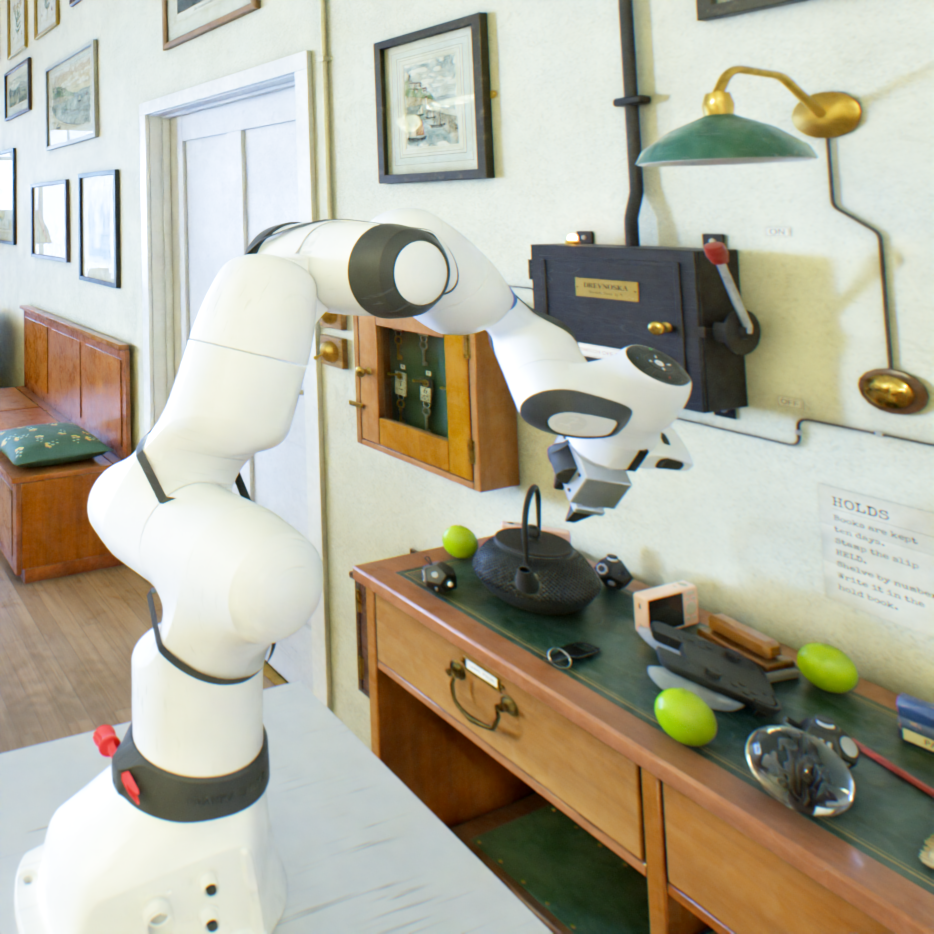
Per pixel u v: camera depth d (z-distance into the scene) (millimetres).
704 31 1150
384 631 1218
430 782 1258
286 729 856
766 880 738
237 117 2523
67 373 3674
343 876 667
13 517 2885
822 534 1009
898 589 939
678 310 1086
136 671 661
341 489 1900
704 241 1142
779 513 1055
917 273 928
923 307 923
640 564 1228
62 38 3953
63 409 3742
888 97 955
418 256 698
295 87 2067
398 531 1719
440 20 1624
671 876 818
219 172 2655
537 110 1408
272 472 2340
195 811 614
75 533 2929
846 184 992
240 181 2502
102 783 668
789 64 1051
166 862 602
